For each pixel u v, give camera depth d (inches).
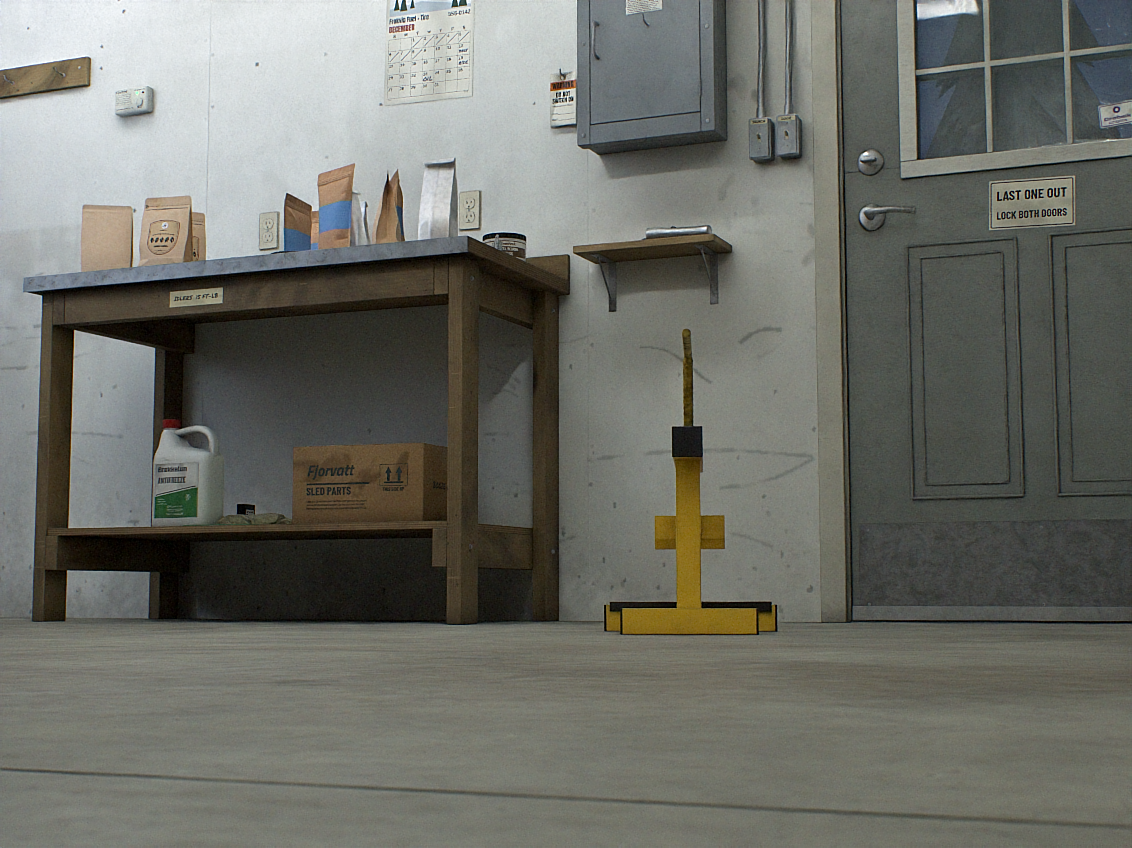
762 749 29.29
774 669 60.34
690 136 165.34
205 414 189.76
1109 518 150.00
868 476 159.03
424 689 47.84
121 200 197.42
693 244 162.65
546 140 175.94
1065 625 143.63
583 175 173.84
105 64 200.33
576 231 173.54
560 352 172.95
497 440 174.85
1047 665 63.52
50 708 39.98
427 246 152.34
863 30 163.44
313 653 77.05
